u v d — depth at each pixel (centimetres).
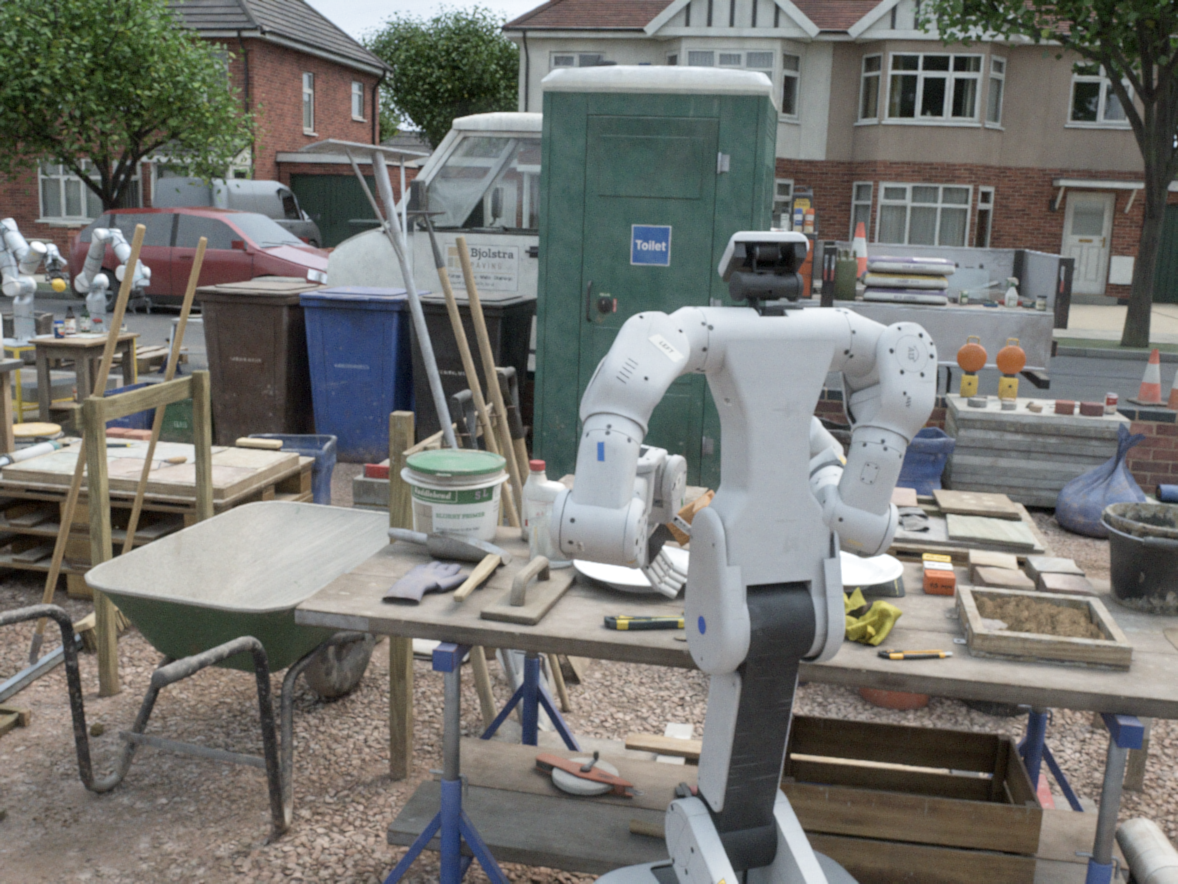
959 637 217.6
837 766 255.1
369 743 336.3
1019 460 624.9
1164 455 668.9
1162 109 1455.6
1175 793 322.6
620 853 233.4
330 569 345.4
